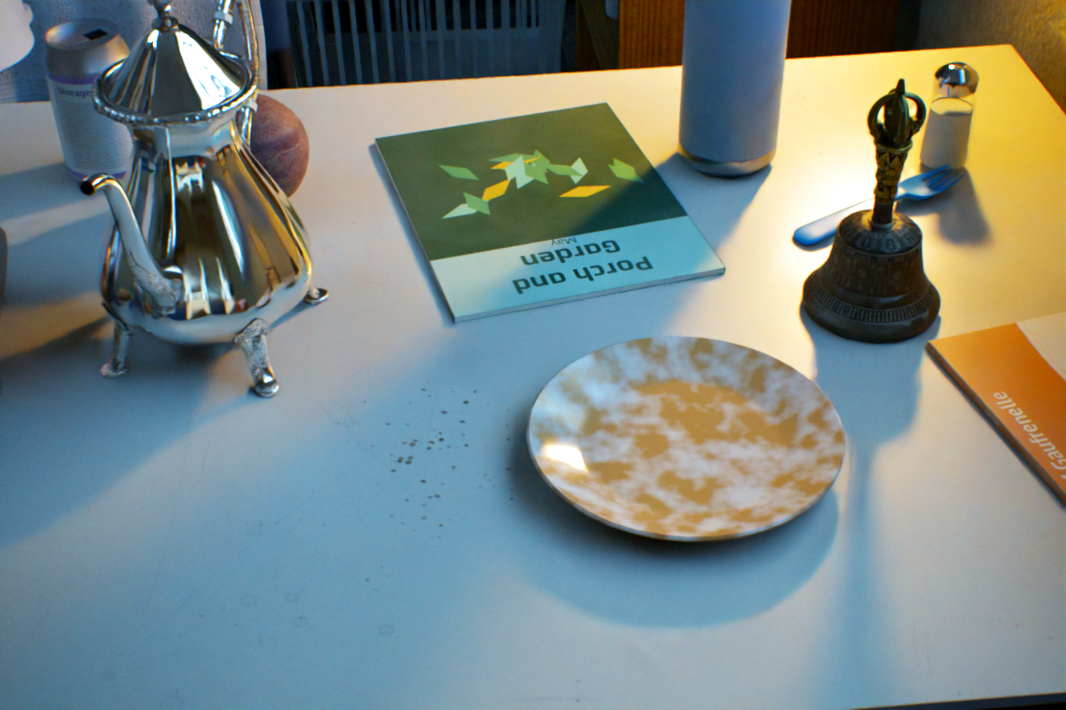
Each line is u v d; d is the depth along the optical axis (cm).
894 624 87.0
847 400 102.8
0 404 103.7
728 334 108.8
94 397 104.2
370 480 97.1
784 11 118.1
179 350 108.2
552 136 130.7
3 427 101.8
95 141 122.3
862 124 132.5
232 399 103.8
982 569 90.3
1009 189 123.7
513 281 113.6
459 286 113.1
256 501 95.7
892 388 103.8
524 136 130.8
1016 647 85.6
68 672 85.1
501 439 100.1
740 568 90.6
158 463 98.7
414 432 100.8
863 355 106.7
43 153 130.3
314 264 116.6
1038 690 83.2
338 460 98.7
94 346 108.7
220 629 87.4
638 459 97.2
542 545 92.3
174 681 84.4
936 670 84.3
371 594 89.3
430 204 122.3
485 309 110.8
